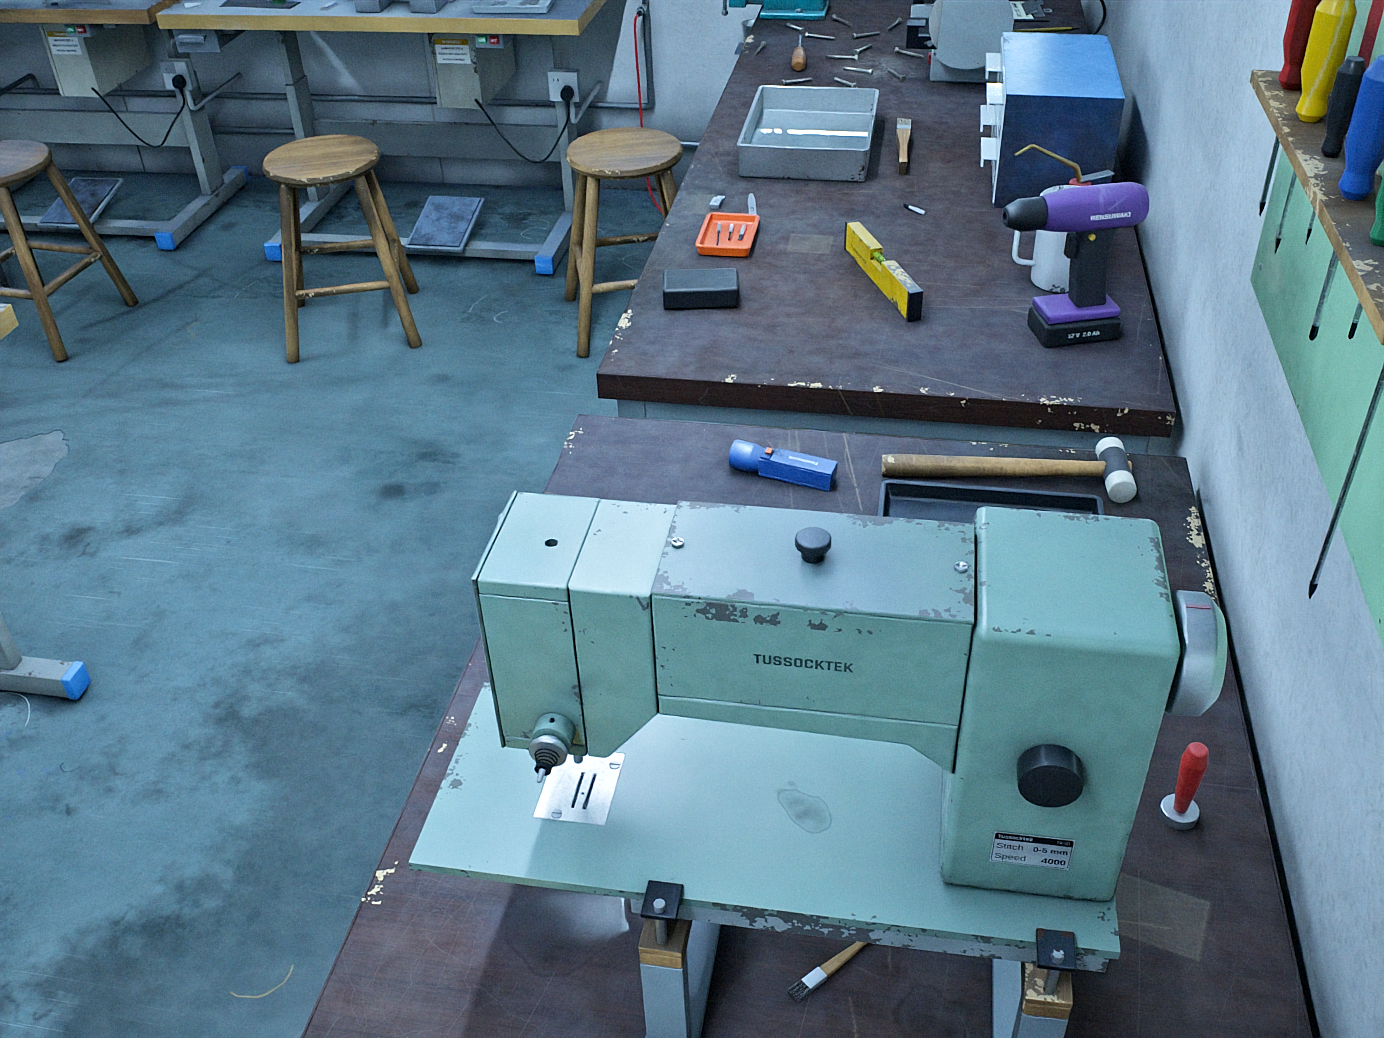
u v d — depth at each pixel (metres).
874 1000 0.980
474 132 4.006
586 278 3.340
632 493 1.511
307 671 2.514
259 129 4.376
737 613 0.747
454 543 2.823
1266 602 1.229
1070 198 1.638
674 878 0.871
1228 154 1.525
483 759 0.962
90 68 3.941
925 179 2.214
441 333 3.576
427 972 1.011
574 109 3.813
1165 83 1.970
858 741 0.965
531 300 3.715
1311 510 1.116
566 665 0.798
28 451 3.167
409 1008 0.986
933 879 0.864
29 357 3.545
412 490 2.986
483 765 0.957
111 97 4.440
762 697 0.785
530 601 0.770
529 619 0.779
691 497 1.502
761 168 2.226
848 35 2.863
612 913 1.050
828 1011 0.974
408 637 2.585
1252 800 1.122
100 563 2.804
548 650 0.792
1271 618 1.208
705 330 1.815
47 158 3.398
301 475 3.048
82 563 2.806
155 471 3.080
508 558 0.781
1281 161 1.229
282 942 2.024
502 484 2.994
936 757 0.791
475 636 2.581
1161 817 1.108
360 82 4.252
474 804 0.928
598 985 0.998
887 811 0.911
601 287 3.363
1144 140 2.124
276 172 3.244
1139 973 0.991
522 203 4.263
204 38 3.558
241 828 2.208
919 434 1.725
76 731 2.402
